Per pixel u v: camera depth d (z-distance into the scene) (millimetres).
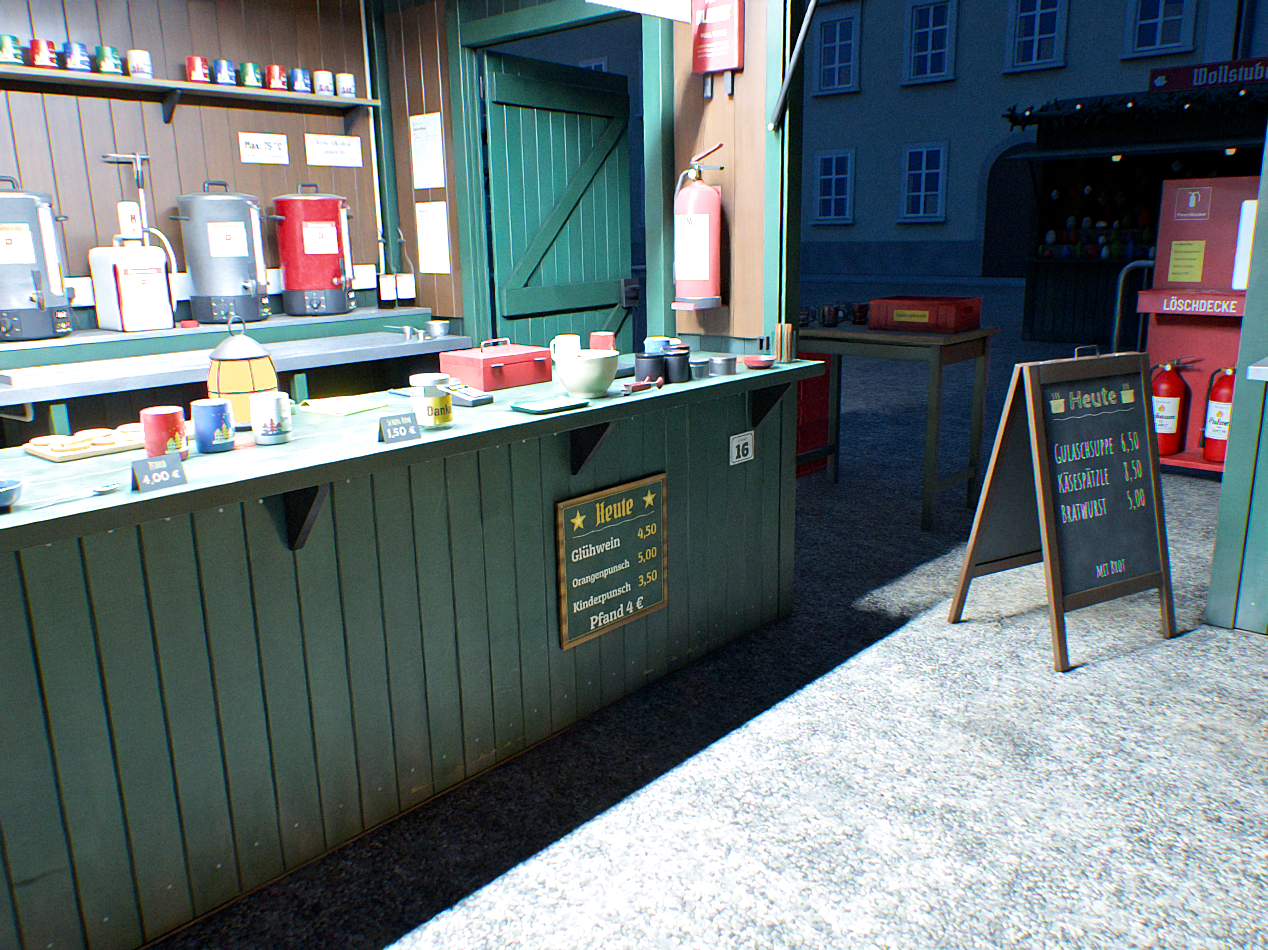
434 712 2316
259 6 3924
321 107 4178
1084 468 3016
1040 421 2926
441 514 2245
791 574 3388
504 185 4132
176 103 3660
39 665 1665
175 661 1837
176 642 1833
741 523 3133
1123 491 3093
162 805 1859
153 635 1803
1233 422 3112
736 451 3043
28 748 1670
